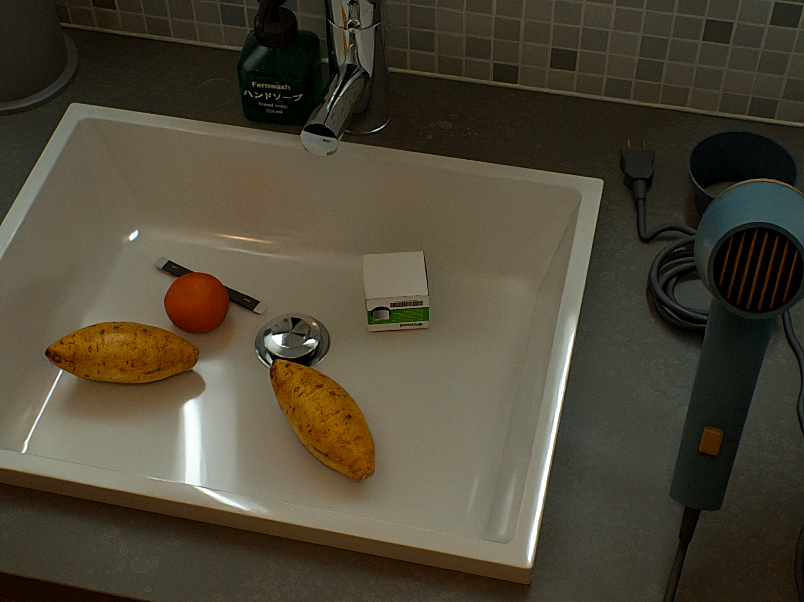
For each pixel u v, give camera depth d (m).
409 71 1.216
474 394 1.073
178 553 0.905
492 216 1.120
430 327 1.119
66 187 1.132
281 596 0.883
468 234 1.134
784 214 0.755
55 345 1.052
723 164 1.111
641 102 1.184
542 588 0.884
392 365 1.094
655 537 0.907
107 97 1.204
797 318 1.028
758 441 0.956
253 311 1.134
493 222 1.123
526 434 0.961
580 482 0.936
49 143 1.134
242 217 1.174
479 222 1.126
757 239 0.745
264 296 1.144
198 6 1.216
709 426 0.841
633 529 0.911
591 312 1.035
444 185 1.115
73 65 1.222
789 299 0.741
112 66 1.231
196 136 1.143
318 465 1.032
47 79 1.198
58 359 1.051
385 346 1.107
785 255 0.738
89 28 1.263
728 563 0.893
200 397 1.077
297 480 1.024
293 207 1.158
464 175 1.107
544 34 1.154
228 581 0.890
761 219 0.735
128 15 1.243
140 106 1.195
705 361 0.844
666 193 1.116
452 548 0.879
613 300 1.042
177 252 1.177
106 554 0.905
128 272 1.162
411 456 1.036
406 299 1.087
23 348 1.070
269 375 1.038
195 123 1.147
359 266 1.160
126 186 1.183
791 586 0.882
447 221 1.132
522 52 1.175
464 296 1.139
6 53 1.154
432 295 1.141
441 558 0.883
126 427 1.058
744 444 0.954
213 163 1.152
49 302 1.104
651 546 0.903
